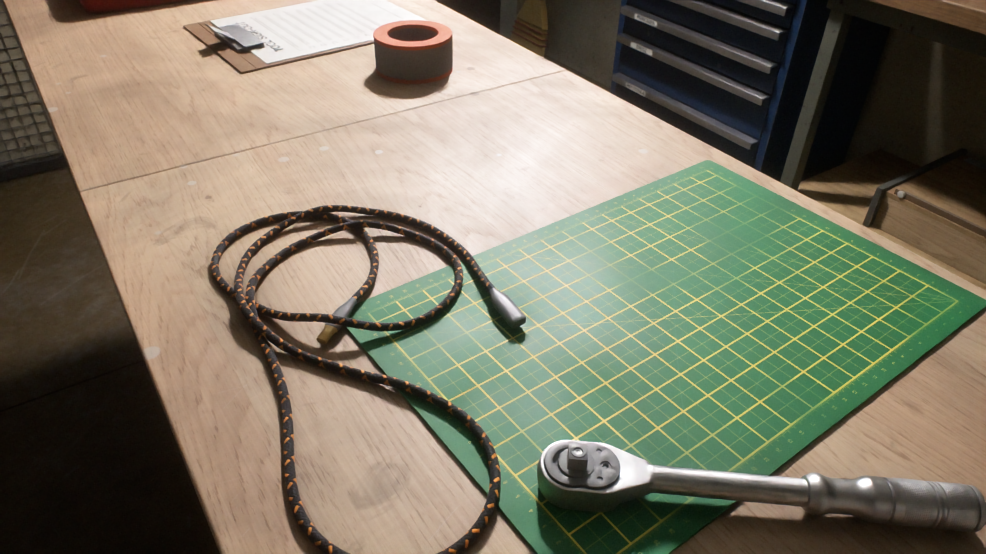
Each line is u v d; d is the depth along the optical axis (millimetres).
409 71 936
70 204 2451
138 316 567
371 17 1142
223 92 912
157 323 561
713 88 2189
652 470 429
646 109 2462
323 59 1008
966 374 532
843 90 2172
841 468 462
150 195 712
